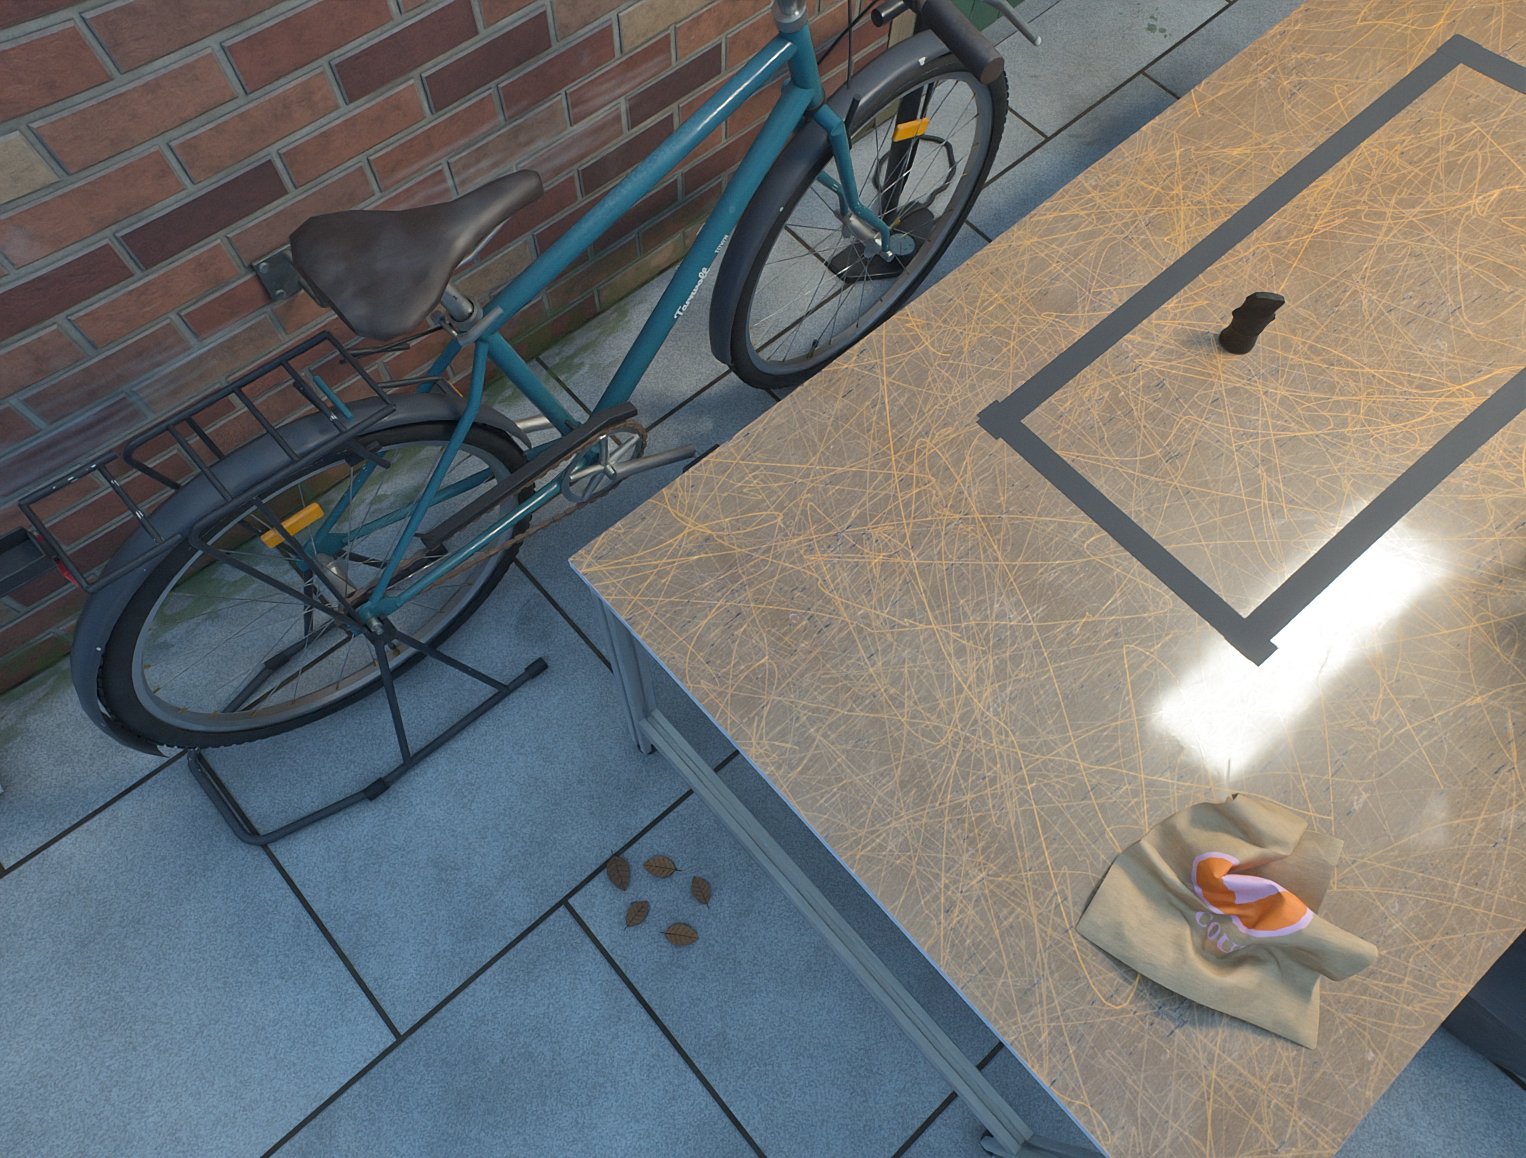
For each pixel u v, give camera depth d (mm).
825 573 1102
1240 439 1178
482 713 1780
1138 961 938
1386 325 1243
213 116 1314
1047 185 2297
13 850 1691
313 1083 1566
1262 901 928
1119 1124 903
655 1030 1602
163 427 1164
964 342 1224
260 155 1390
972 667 1063
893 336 1225
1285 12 2504
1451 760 1037
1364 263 1279
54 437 1487
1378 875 991
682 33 1741
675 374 2083
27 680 1803
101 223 1315
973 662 1065
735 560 1105
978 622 1083
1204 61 2446
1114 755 1030
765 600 1087
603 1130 1549
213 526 1204
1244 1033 934
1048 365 1213
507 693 1793
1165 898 975
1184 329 1237
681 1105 1563
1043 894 976
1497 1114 1599
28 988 1614
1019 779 1018
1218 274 1270
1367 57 1408
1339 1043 934
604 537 1112
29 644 1751
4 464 1469
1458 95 1380
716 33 1795
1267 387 1207
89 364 1441
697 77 1840
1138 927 950
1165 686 1060
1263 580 1110
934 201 2273
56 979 1618
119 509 1656
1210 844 949
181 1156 1530
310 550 1502
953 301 1247
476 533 1932
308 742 1768
